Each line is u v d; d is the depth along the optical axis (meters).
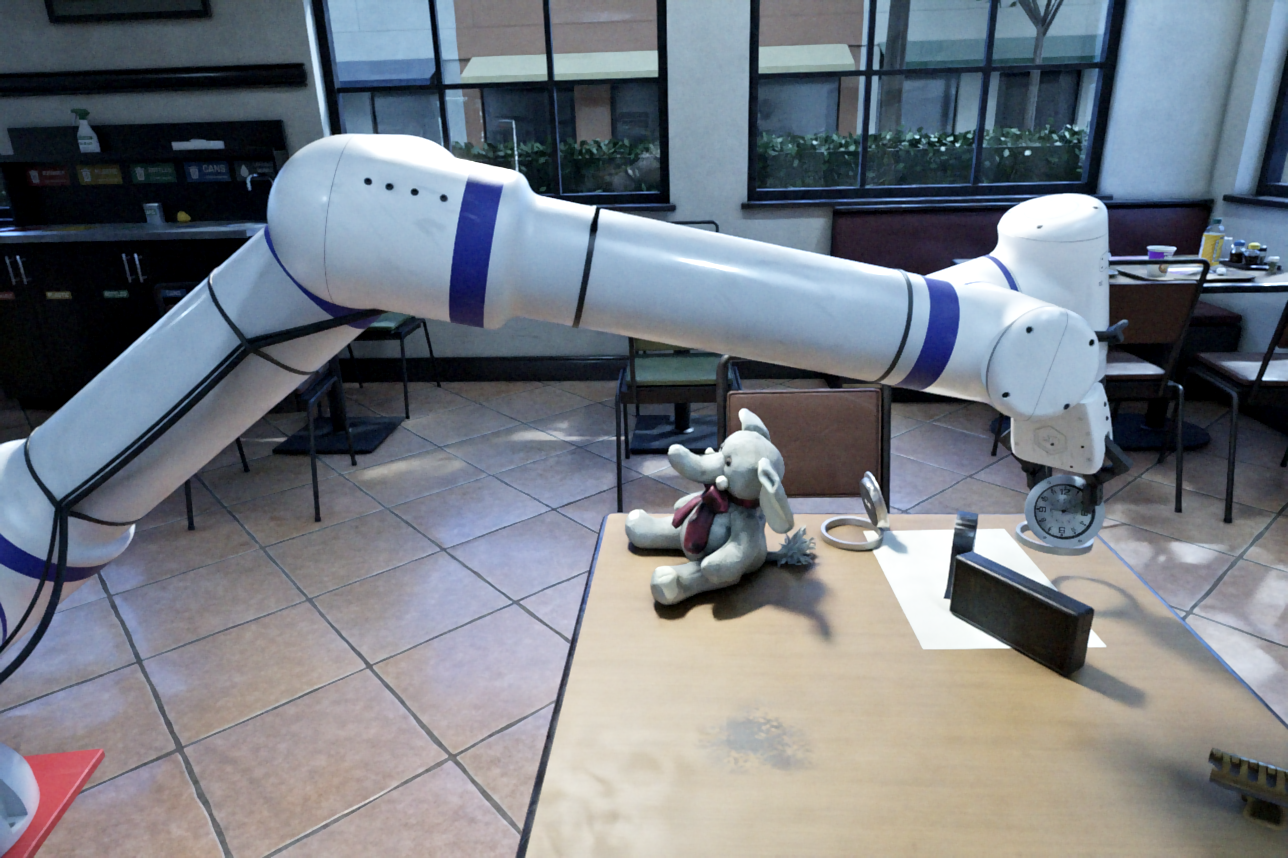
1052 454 0.946
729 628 0.988
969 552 0.988
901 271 0.685
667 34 3.955
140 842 1.602
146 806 1.690
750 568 1.089
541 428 3.834
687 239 0.643
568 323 0.662
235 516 3.013
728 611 1.023
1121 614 0.993
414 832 1.607
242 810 1.673
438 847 1.572
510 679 2.055
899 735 0.805
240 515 3.016
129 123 4.256
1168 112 3.939
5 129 4.306
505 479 3.269
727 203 4.211
